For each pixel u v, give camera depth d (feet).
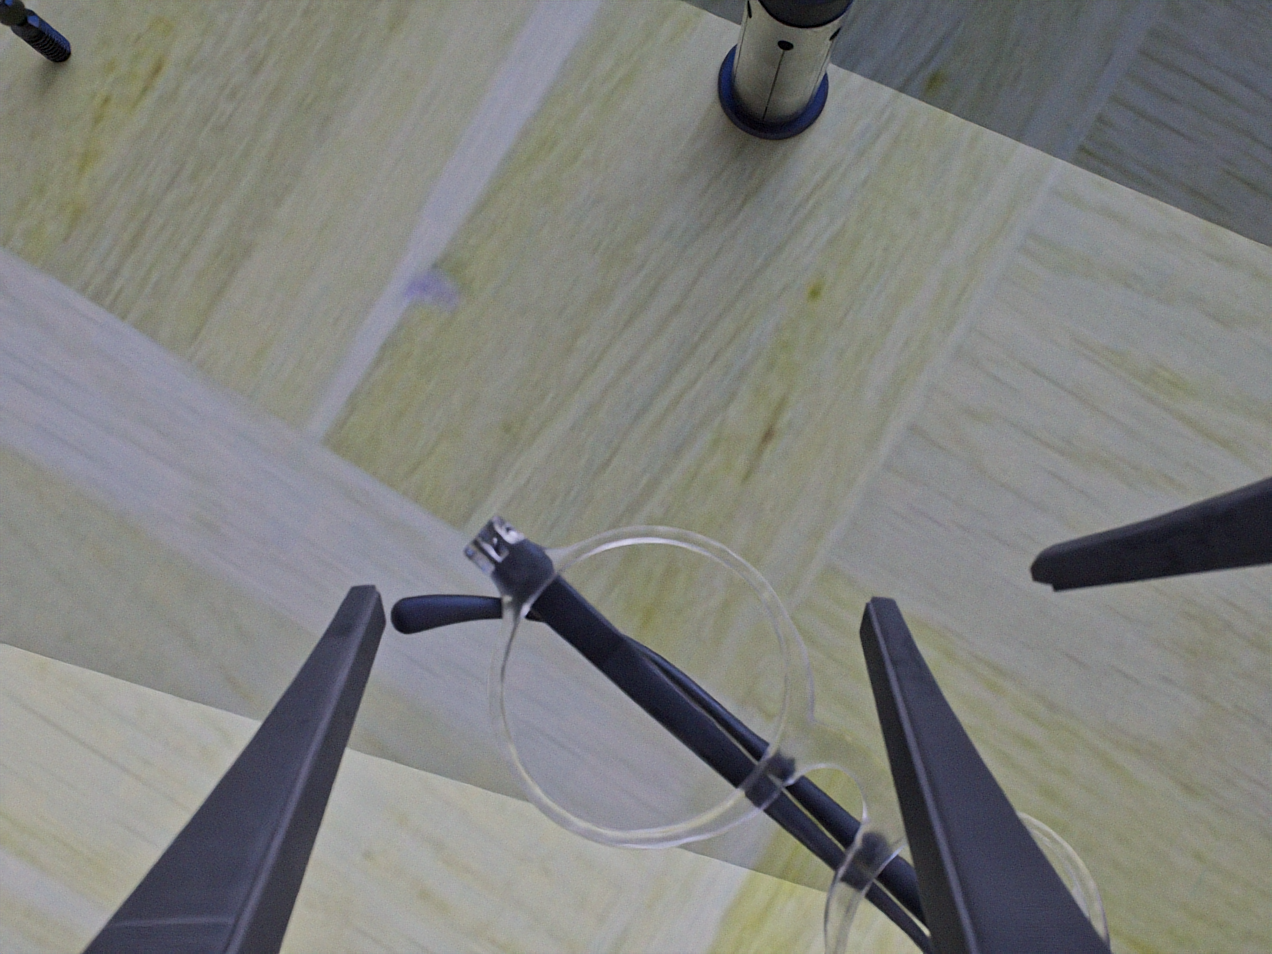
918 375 0.807
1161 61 0.824
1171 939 0.782
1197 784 0.789
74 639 0.788
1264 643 0.796
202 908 0.312
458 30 0.821
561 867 0.781
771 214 0.814
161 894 0.316
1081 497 0.802
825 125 0.819
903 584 0.797
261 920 0.321
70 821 0.780
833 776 0.787
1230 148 0.821
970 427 0.805
